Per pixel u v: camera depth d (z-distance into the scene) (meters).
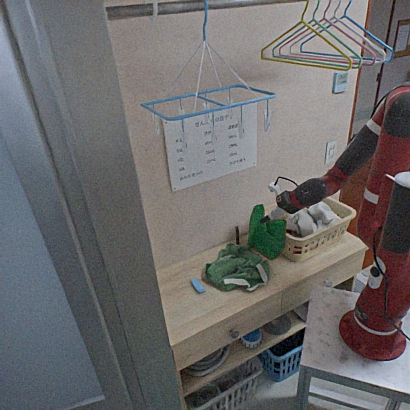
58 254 0.602
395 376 1.043
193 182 1.409
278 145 1.564
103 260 0.665
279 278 1.412
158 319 0.826
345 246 1.557
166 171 1.334
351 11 1.444
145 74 1.137
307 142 1.648
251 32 1.261
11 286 0.622
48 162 0.521
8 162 0.517
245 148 1.467
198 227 1.537
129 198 0.649
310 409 1.760
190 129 1.298
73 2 0.476
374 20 4.027
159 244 1.469
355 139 1.231
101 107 0.554
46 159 0.518
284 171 1.655
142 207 0.671
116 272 0.706
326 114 1.630
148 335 0.833
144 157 1.263
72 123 0.542
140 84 1.143
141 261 0.726
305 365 1.096
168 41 1.129
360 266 1.618
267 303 1.367
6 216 0.557
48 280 0.637
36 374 0.745
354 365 1.083
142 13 0.794
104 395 0.820
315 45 1.427
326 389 1.843
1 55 0.440
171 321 1.261
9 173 0.525
